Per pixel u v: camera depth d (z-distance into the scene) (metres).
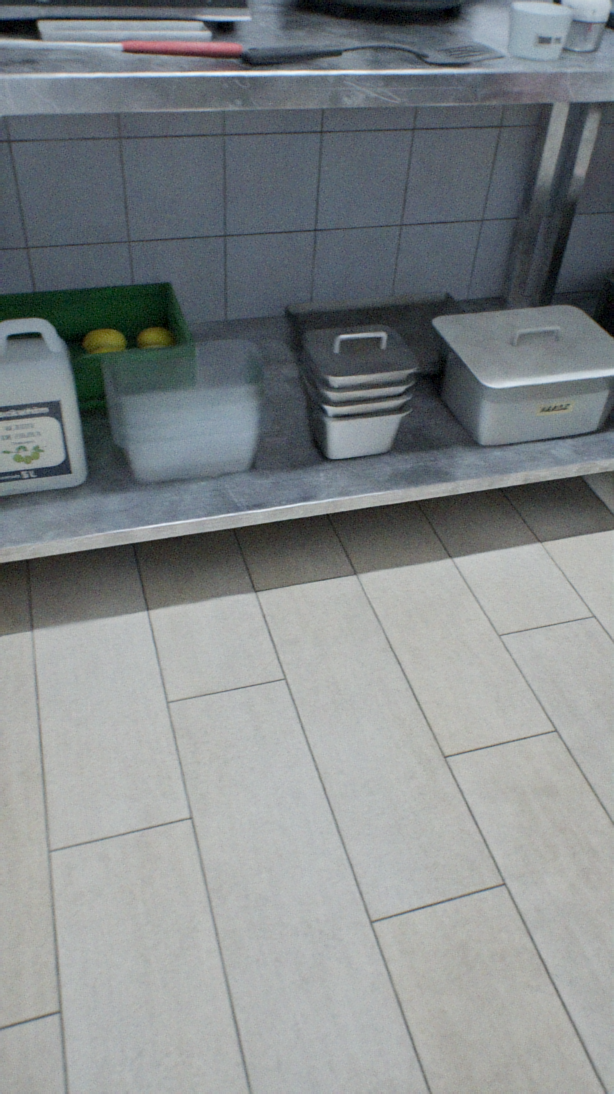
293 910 1.123
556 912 1.142
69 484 1.402
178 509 1.390
